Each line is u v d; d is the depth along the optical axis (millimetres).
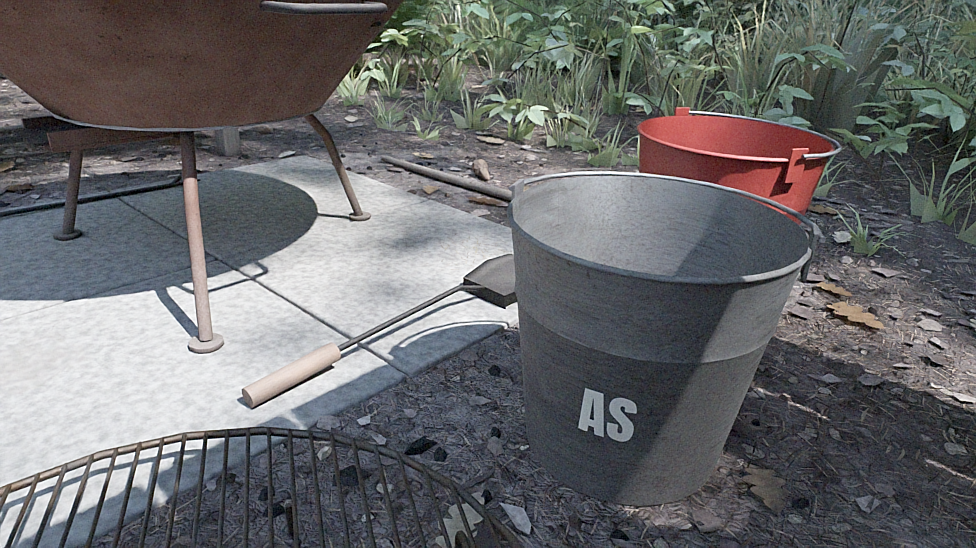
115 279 933
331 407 688
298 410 681
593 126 1916
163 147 1601
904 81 1434
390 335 826
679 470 568
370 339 815
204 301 774
